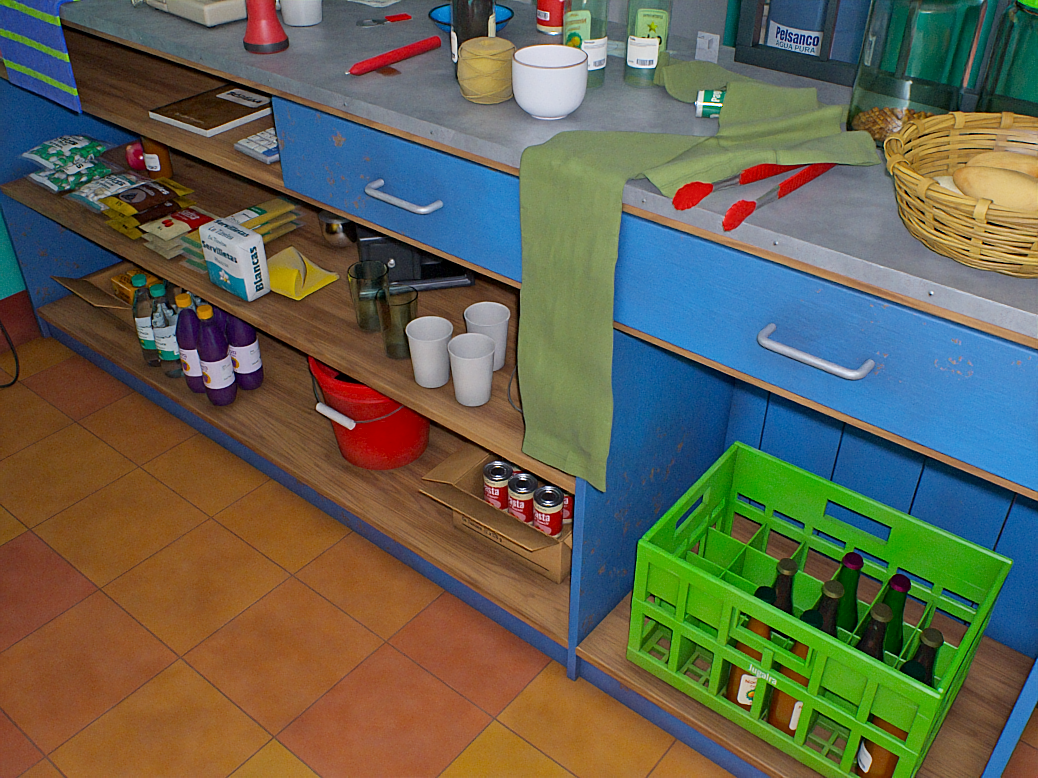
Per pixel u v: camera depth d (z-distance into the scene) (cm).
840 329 101.0
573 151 114.9
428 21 162.1
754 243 102.5
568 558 171.8
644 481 158.1
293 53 148.2
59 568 188.3
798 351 101.5
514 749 156.5
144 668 169.2
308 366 227.9
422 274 191.5
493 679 167.4
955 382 95.5
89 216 216.6
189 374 215.3
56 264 248.6
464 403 159.7
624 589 169.1
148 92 188.5
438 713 161.9
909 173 91.9
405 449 196.3
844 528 155.9
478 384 157.0
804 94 127.0
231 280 186.0
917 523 146.9
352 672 168.6
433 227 134.2
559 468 137.7
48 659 170.8
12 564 189.1
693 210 105.5
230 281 186.4
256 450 204.6
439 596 182.6
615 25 160.3
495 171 122.2
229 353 210.5
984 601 134.3
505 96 130.3
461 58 128.0
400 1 172.2
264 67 142.9
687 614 149.2
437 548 180.1
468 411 159.0
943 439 99.2
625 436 145.9
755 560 161.4
